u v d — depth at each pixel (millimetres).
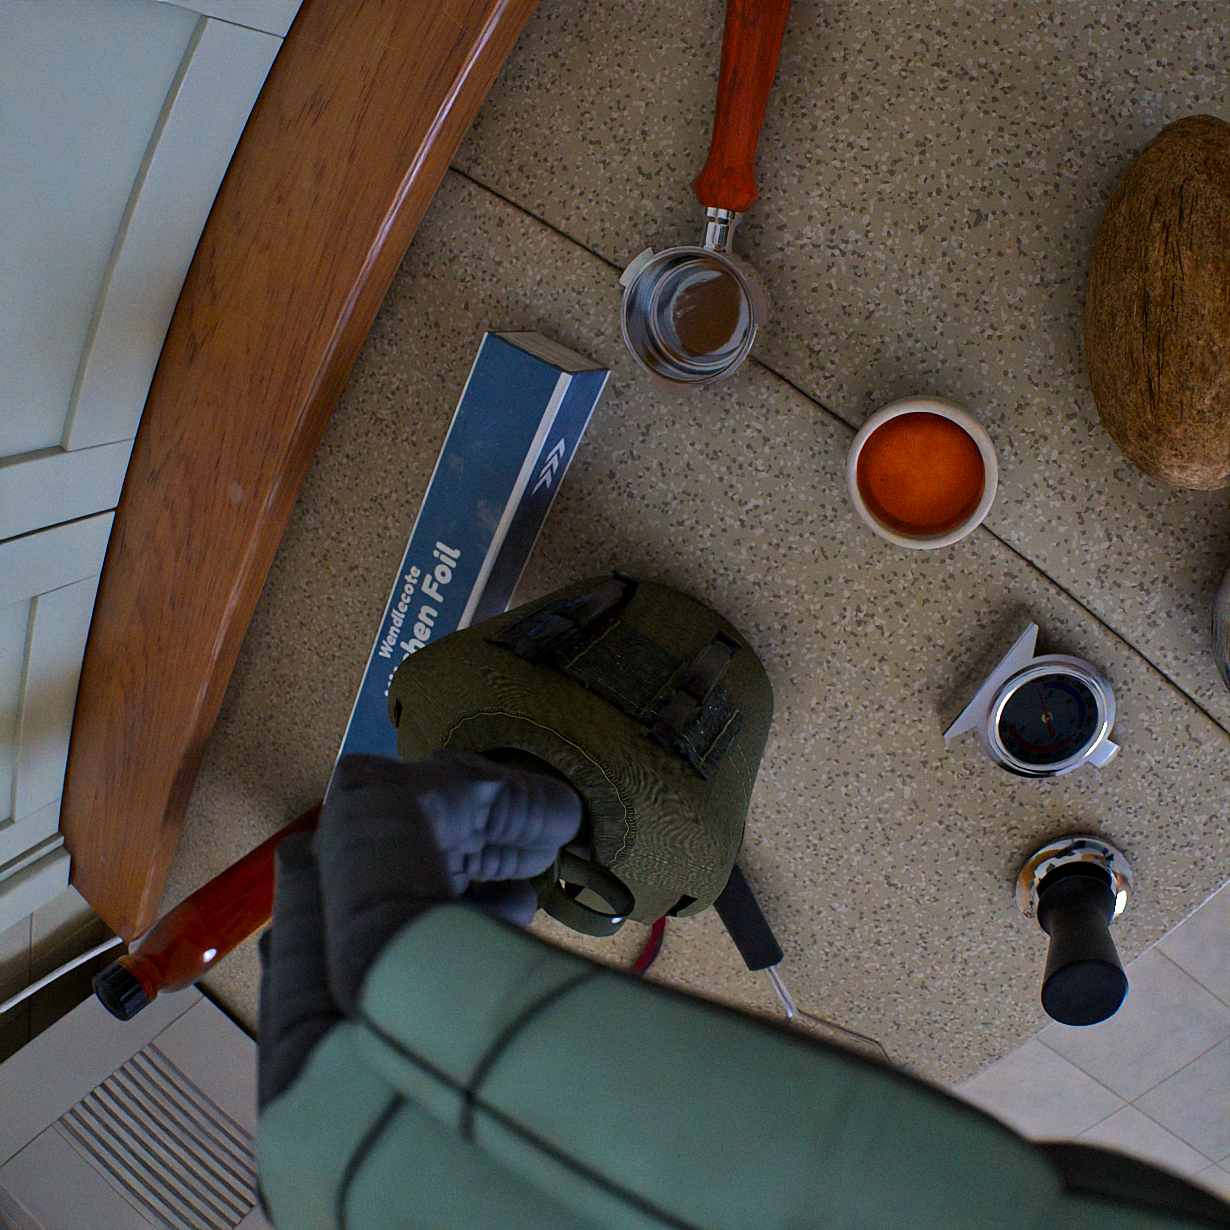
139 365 419
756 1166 55
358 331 401
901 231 347
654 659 350
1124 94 290
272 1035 88
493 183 410
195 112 335
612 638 350
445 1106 66
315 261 377
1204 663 346
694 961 504
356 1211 65
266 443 419
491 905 160
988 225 331
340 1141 69
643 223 389
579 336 418
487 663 315
